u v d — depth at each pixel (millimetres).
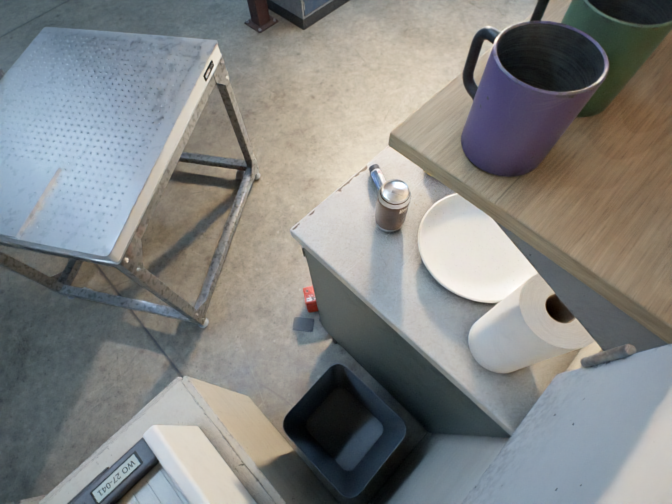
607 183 326
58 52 1355
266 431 1275
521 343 522
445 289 751
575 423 224
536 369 677
